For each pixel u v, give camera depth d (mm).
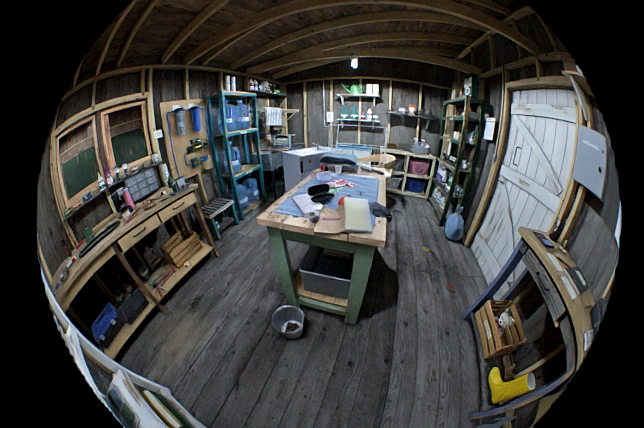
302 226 759
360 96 2883
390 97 2741
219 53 1348
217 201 2136
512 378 355
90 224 556
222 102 1571
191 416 331
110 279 749
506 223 1140
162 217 1009
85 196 440
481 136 1504
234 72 1836
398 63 2361
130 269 714
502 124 1054
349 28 1425
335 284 1094
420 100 2580
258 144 2466
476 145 1590
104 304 594
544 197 637
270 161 2692
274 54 1911
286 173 2650
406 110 2673
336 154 1585
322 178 1227
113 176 788
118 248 649
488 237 1452
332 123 3402
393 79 2526
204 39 920
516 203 1015
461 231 1867
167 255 1269
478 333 791
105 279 684
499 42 591
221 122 1717
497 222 1314
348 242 769
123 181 909
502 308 818
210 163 2010
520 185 941
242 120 2072
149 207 897
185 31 595
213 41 897
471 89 1308
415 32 1344
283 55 2022
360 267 823
